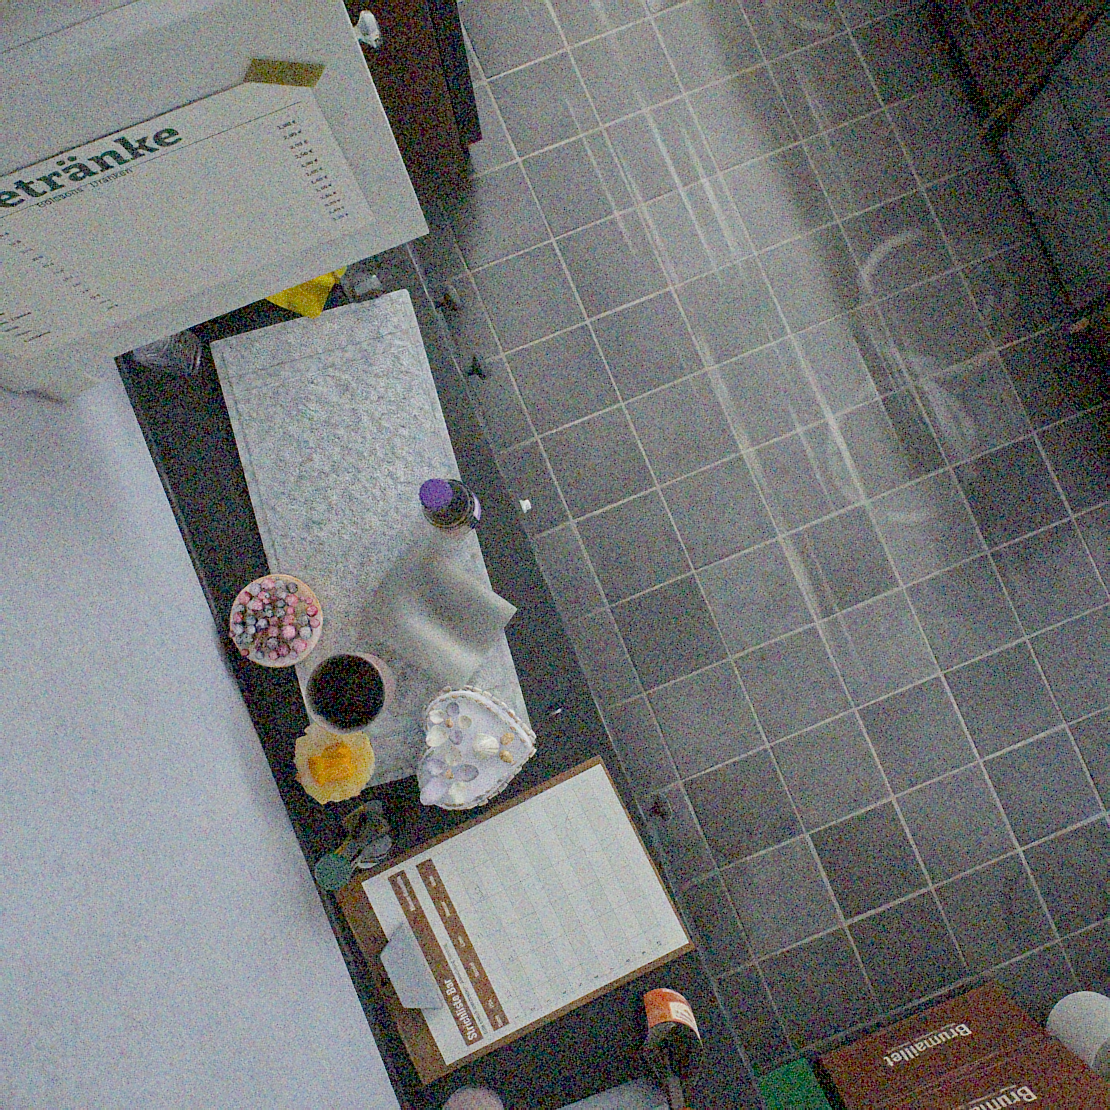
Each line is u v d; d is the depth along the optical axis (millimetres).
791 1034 1937
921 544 2019
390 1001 965
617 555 2018
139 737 740
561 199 2081
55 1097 500
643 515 2025
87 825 626
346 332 1021
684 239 2074
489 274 2068
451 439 1016
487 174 2086
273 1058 742
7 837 545
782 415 2043
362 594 998
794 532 2023
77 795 629
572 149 2090
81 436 857
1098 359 2054
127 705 742
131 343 766
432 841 978
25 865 551
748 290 2065
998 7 1848
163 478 1002
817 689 1995
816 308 2061
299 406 1014
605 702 1992
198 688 884
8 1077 474
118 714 723
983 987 1923
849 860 1967
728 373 2050
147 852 684
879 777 1979
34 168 515
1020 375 2049
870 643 2002
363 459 1010
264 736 982
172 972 653
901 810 1974
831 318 2061
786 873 1964
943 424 2040
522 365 2051
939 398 2045
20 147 497
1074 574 2014
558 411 2043
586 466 2033
